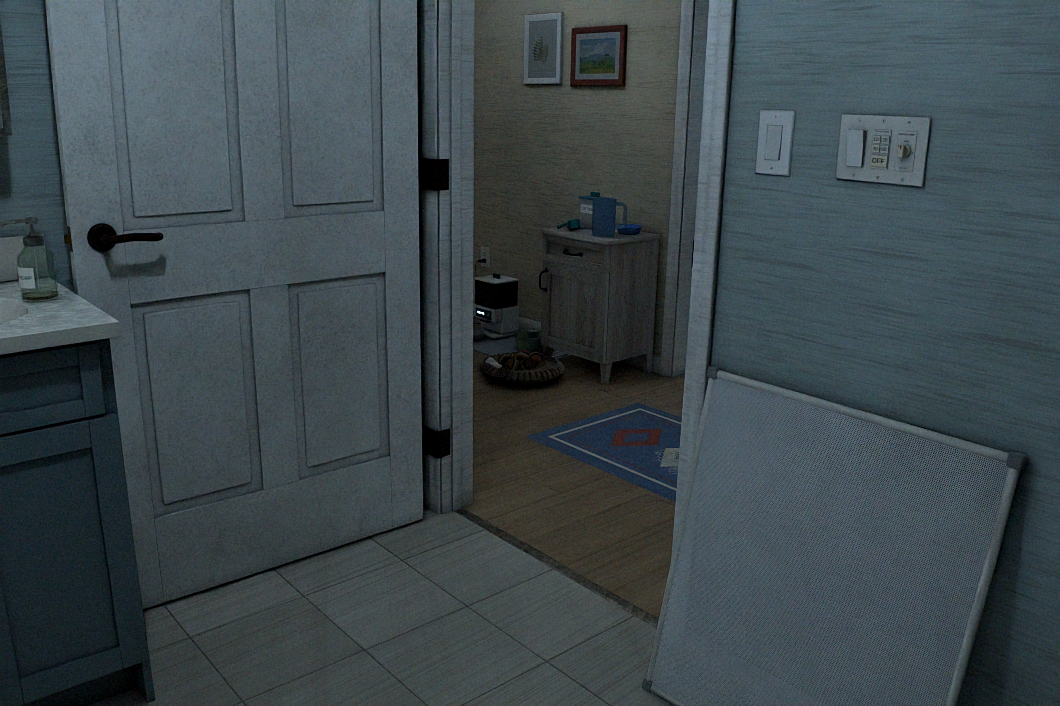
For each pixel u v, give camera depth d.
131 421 2.067
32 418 1.565
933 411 1.512
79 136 1.857
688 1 3.790
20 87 1.889
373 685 1.946
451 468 2.763
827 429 1.647
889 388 1.568
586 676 1.995
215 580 2.303
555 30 4.425
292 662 2.018
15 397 1.545
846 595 1.607
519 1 4.608
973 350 1.441
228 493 2.283
